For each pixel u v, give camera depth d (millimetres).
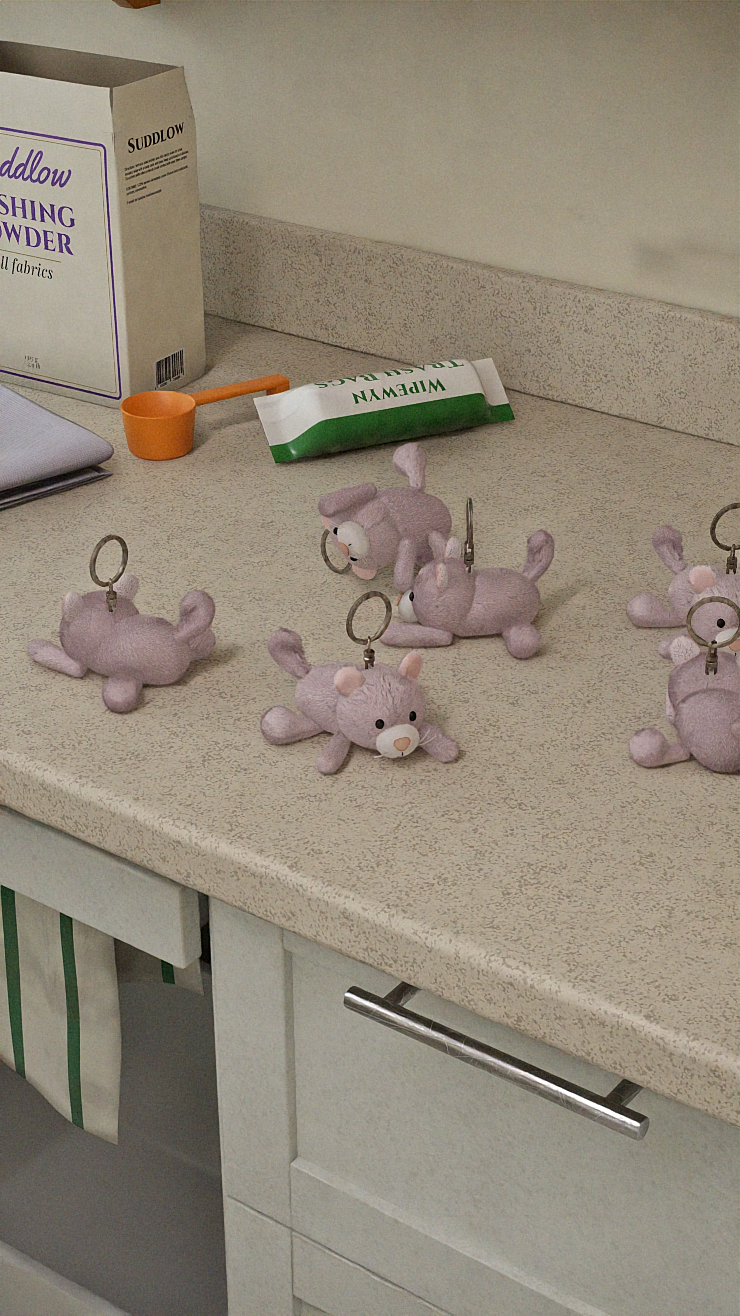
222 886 1049
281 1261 1232
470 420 1501
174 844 1059
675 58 1423
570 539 1355
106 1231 1911
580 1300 1098
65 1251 1889
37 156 1498
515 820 1058
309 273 1662
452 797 1078
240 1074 1185
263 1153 1201
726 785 1087
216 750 1120
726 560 1326
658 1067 917
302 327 1689
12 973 1441
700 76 1417
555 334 1544
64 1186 1964
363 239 1631
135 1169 1984
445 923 980
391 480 1440
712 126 1426
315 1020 1139
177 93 1505
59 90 1468
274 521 1381
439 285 1590
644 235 1491
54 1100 1459
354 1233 1180
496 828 1052
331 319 1667
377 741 1096
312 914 1016
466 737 1131
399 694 1096
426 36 1535
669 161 1456
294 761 1110
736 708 1089
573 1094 969
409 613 1230
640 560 1326
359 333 1656
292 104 1633
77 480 1425
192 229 1557
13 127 1499
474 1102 1087
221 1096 1205
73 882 1209
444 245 1599
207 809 1068
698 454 1479
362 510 1242
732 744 1079
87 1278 1860
